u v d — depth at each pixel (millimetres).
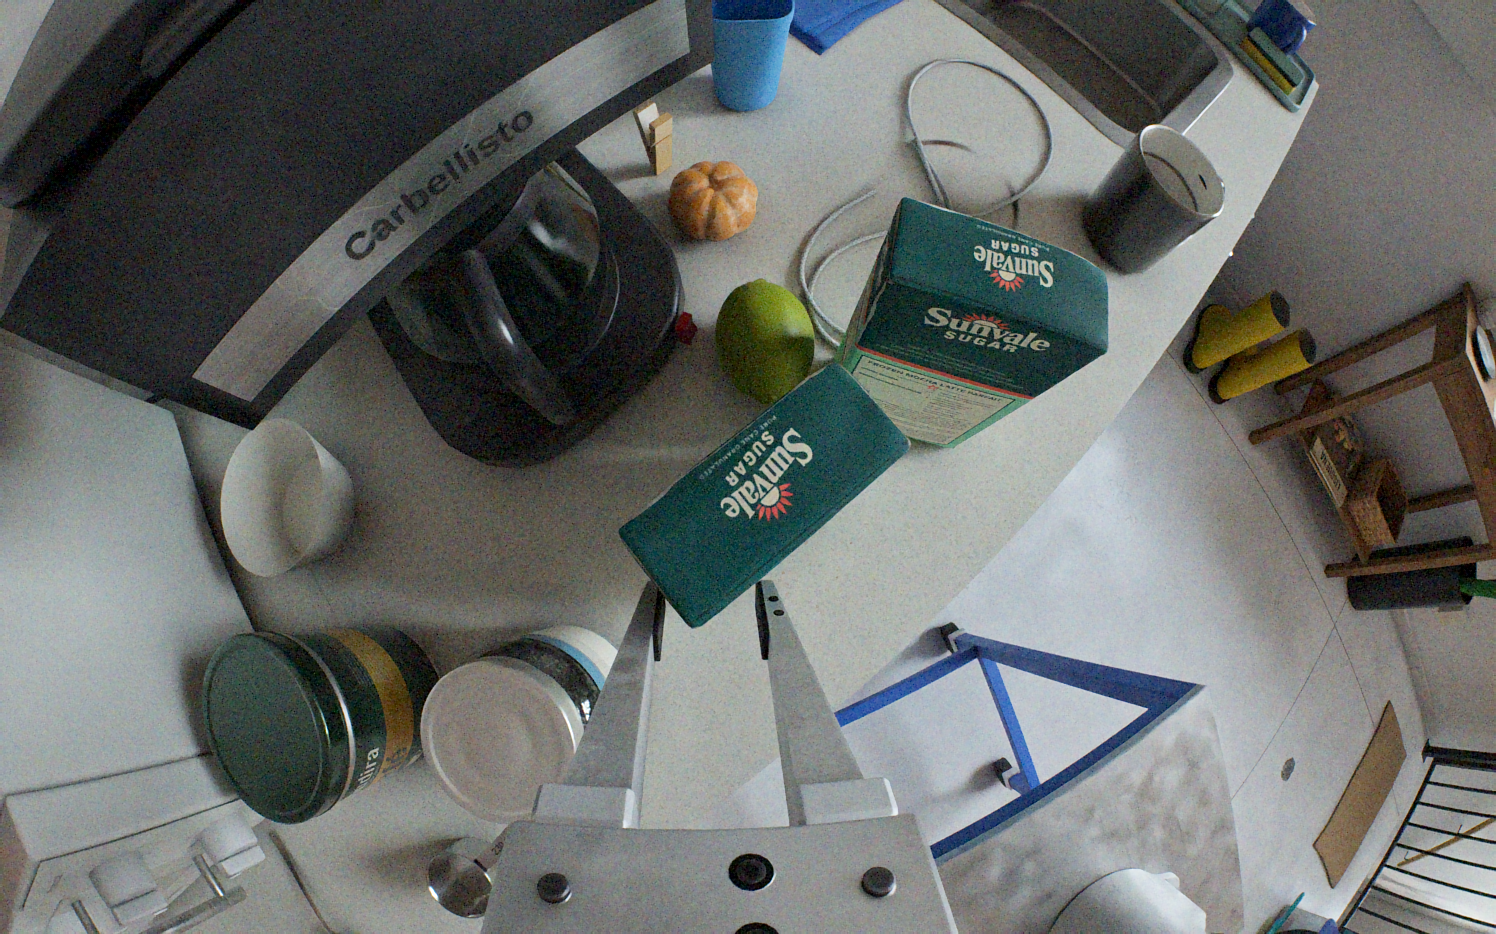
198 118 68
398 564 345
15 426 168
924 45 433
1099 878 382
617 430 362
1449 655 857
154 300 86
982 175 400
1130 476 1249
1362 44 499
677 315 343
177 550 286
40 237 52
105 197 60
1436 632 915
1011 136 410
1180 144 311
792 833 97
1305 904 909
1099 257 386
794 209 393
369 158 110
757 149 405
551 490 355
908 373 259
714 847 94
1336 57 583
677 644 334
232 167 83
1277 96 441
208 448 365
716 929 77
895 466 355
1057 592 1197
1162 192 294
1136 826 392
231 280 102
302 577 343
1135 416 1280
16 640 119
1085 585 1198
